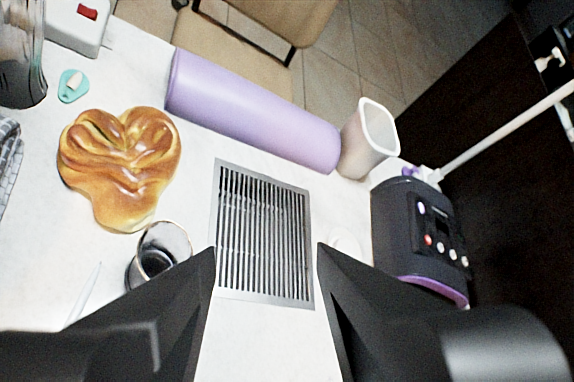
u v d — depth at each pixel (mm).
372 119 680
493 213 787
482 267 785
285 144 583
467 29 4421
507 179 773
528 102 764
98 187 383
